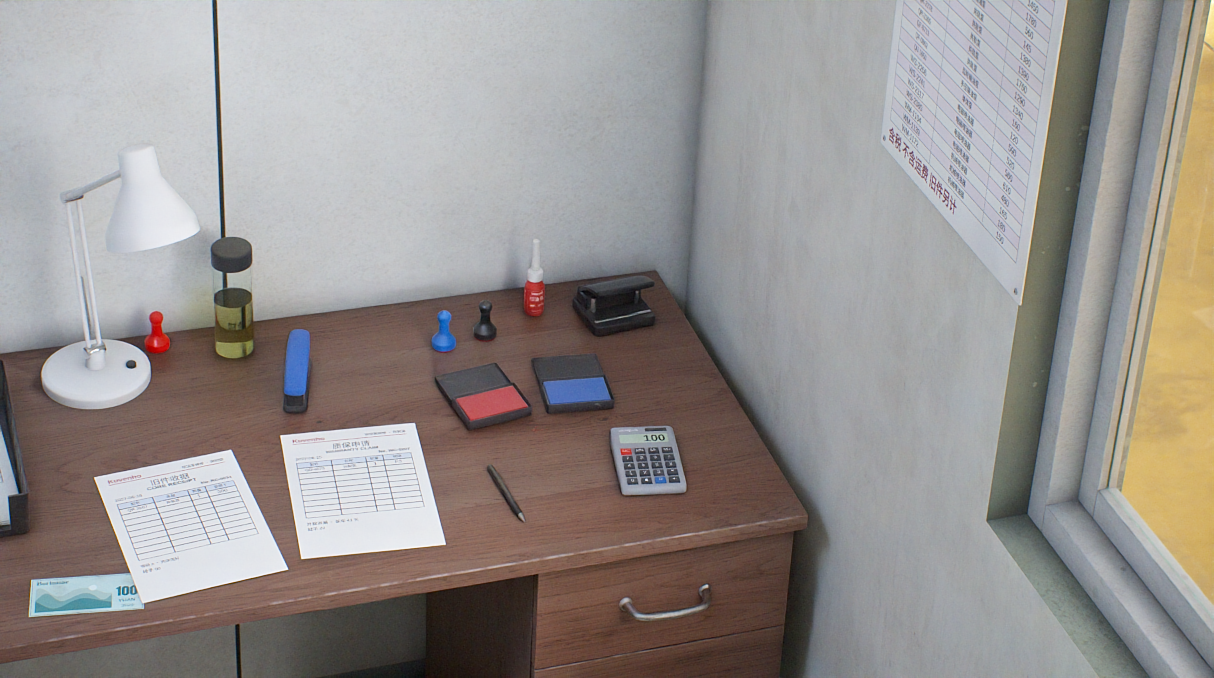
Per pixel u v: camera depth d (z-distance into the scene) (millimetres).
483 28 3588
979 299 2856
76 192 3372
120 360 3538
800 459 3508
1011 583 2852
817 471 3445
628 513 3314
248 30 3462
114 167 3495
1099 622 2744
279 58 3500
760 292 3599
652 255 3891
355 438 3432
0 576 3114
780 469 3596
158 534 3208
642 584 3321
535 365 3625
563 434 3473
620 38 3676
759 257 3587
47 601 3073
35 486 3289
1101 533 2825
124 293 3600
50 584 3104
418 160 3660
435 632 3988
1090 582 2777
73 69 3401
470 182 3710
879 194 3117
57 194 3486
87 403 3455
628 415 3526
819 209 3329
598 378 3582
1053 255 2737
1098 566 2768
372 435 3440
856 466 3296
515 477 3373
